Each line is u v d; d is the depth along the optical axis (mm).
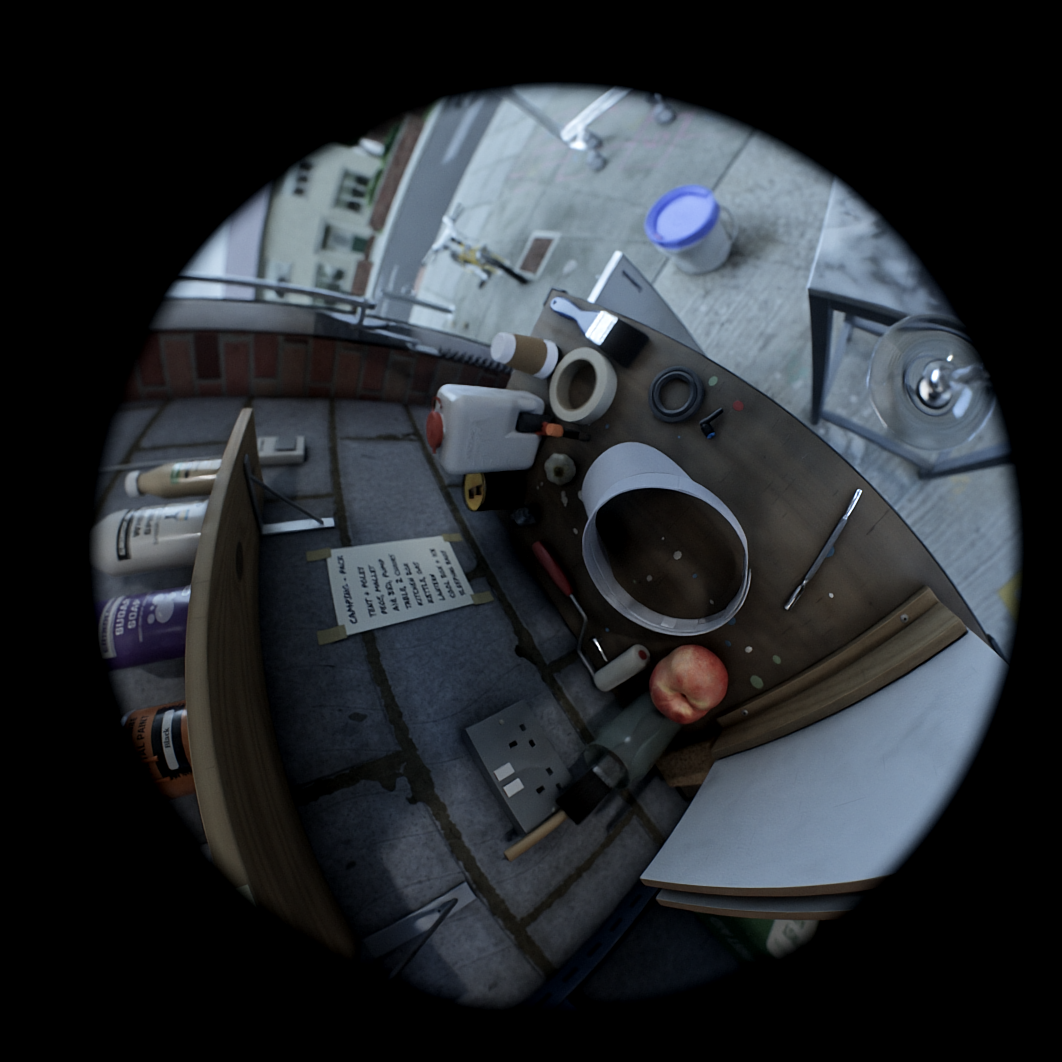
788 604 247
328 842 162
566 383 418
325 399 623
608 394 362
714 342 955
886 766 92
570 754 349
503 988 115
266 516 348
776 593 259
